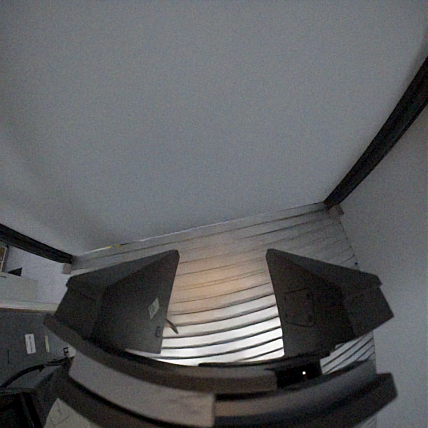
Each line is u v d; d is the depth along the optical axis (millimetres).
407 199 137
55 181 134
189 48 64
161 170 201
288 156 221
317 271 52
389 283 193
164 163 191
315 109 132
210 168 222
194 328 295
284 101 126
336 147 200
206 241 391
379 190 213
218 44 63
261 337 275
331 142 189
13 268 1037
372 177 225
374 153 179
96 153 134
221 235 396
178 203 289
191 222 374
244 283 338
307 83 98
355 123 141
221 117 144
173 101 113
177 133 153
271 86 108
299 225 408
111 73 63
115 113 102
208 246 392
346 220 361
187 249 384
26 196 117
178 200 280
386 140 135
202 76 93
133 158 166
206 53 71
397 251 175
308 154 218
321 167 257
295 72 88
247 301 322
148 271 71
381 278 223
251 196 321
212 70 89
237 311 309
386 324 172
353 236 337
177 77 89
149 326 62
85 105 77
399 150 125
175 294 333
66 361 147
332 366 199
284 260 85
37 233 209
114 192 209
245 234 393
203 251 379
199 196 284
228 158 210
